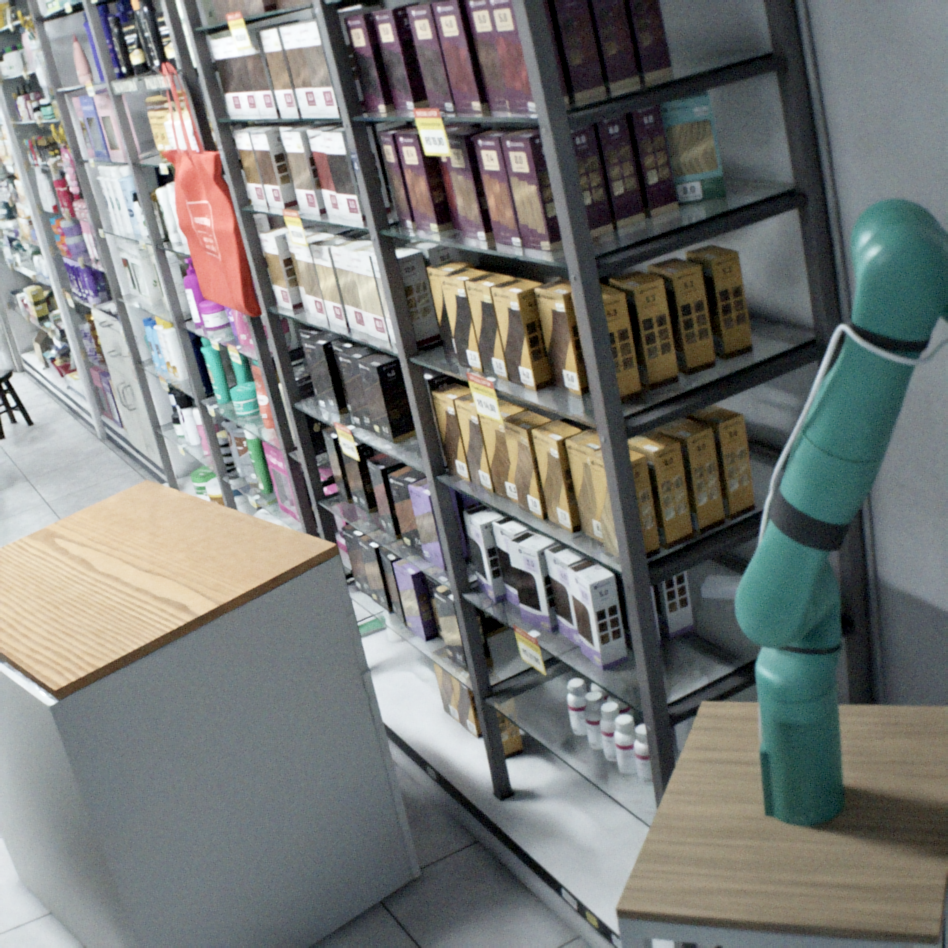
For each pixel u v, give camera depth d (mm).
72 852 2616
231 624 2477
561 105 1728
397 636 3548
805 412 1279
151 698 2415
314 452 3244
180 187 3313
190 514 2921
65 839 2619
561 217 1789
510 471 2307
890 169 1781
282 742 2583
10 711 2563
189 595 2532
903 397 1225
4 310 8096
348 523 3414
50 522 5555
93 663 2371
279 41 2545
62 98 4555
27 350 8149
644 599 1970
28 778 2668
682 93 1784
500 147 1941
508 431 2243
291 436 3531
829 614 1441
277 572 2522
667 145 1955
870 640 2171
